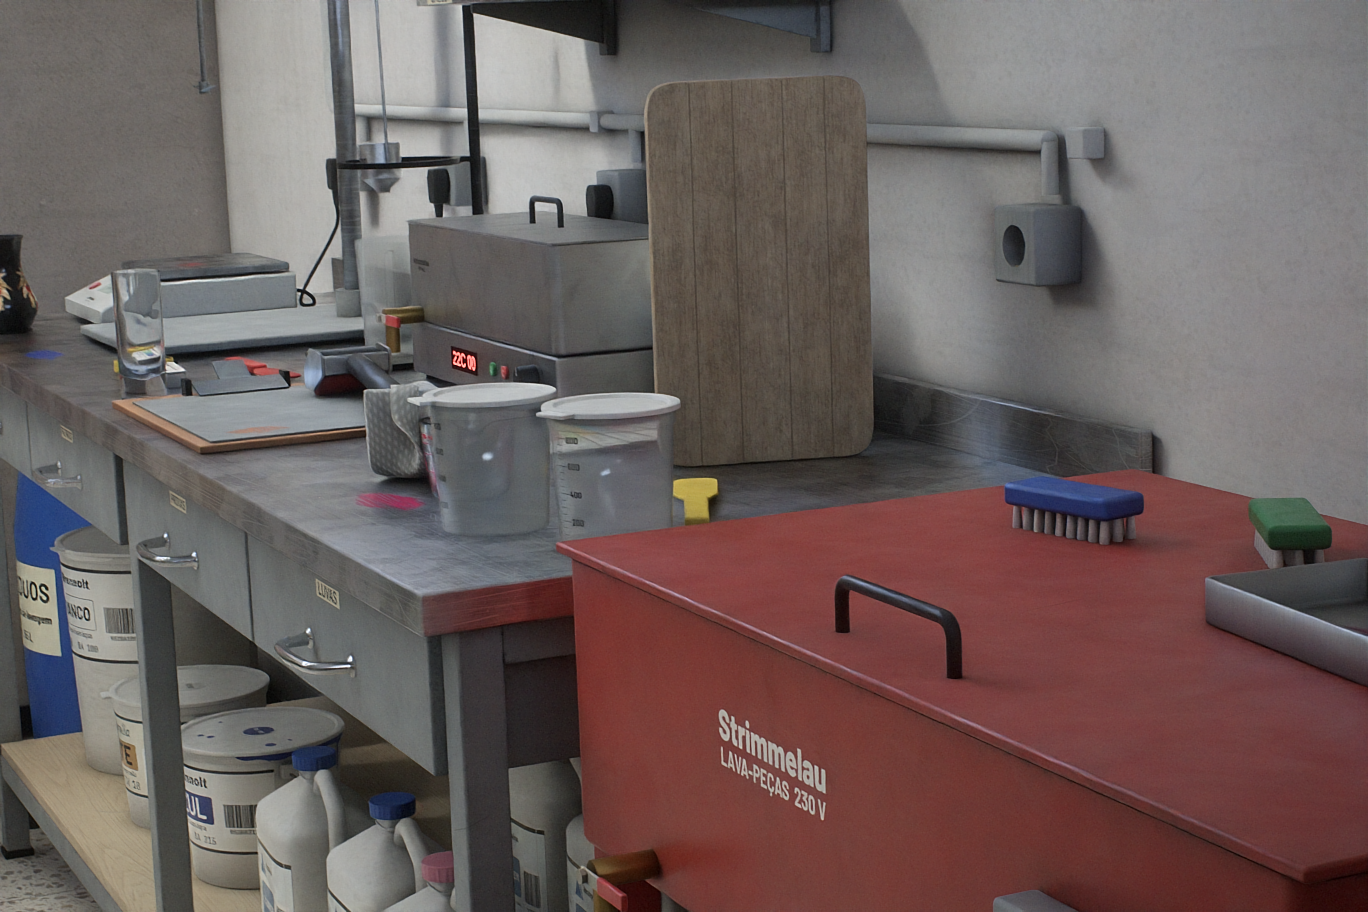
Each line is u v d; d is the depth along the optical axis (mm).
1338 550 1846
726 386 2519
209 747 3435
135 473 3012
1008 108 2446
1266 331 2123
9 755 4147
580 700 1982
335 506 2386
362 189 4181
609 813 1951
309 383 3041
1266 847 1201
